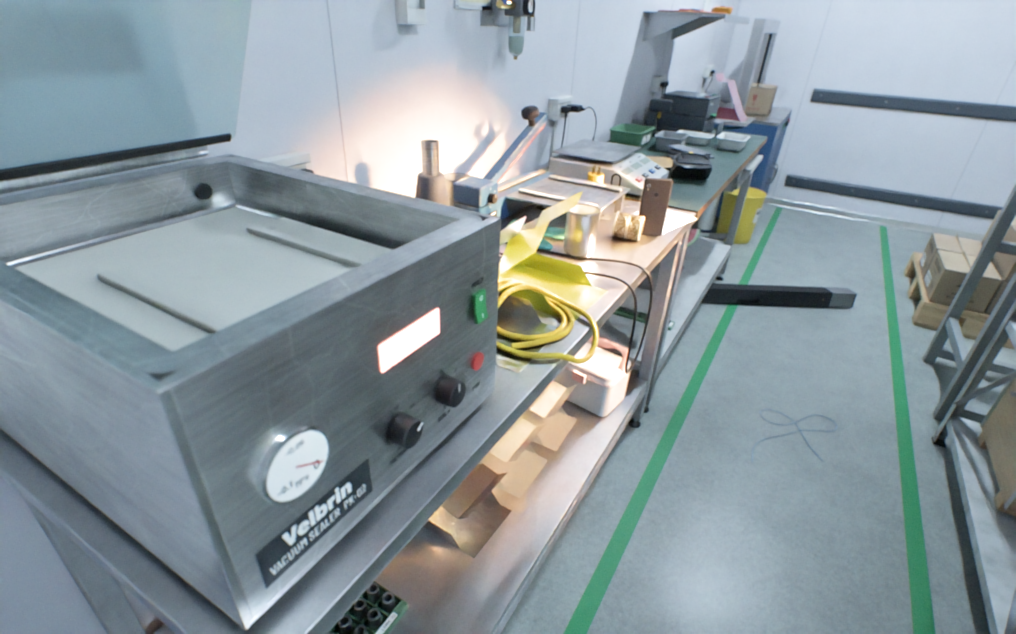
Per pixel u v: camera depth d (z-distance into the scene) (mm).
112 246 648
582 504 1602
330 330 427
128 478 431
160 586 492
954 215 3838
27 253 614
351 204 690
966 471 1624
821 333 2570
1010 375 1502
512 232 854
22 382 479
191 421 342
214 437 361
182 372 334
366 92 1122
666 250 1322
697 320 2631
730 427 1939
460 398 612
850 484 1719
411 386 555
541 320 955
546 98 1815
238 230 711
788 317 2699
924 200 3874
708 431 1914
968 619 1336
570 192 1422
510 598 1103
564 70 1869
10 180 590
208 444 358
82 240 658
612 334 2051
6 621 813
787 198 4345
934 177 3805
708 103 2489
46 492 579
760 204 3452
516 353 843
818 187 4182
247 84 894
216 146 879
